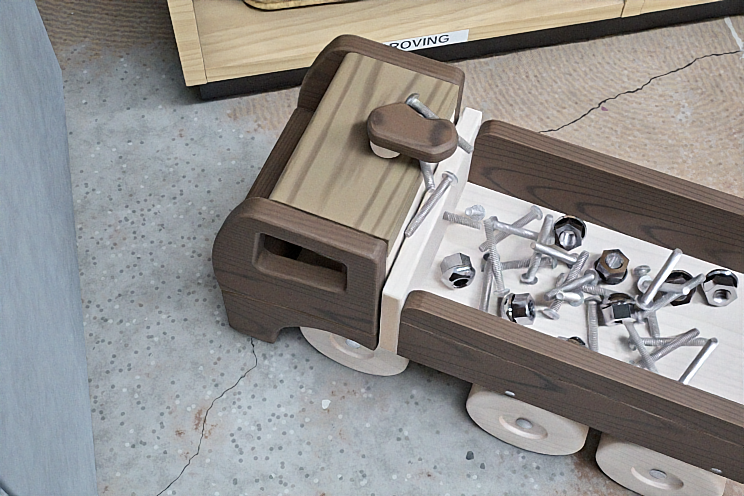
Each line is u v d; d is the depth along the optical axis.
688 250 0.717
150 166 0.901
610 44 0.981
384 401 0.792
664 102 0.946
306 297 0.674
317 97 0.733
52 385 0.571
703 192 0.672
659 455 0.685
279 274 0.664
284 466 0.764
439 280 0.709
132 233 0.865
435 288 0.706
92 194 0.885
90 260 0.852
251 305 0.722
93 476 0.643
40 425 0.525
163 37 0.977
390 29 0.870
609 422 0.654
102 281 0.842
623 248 0.725
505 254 0.721
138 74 0.954
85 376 0.678
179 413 0.784
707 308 0.701
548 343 0.614
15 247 0.541
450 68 0.668
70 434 0.596
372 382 0.799
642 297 0.680
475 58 0.970
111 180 0.893
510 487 0.758
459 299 0.702
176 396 0.791
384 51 0.675
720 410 0.594
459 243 0.725
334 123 0.644
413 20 0.876
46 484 0.515
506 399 0.706
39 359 0.550
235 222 0.624
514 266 0.708
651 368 0.663
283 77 0.936
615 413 0.639
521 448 0.774
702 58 0.973
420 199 0.667
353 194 0.617
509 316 0.675
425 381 0.801
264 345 0.814
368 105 0.652
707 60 0.972
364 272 0.612
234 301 0.728
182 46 0.815
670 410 0.607
